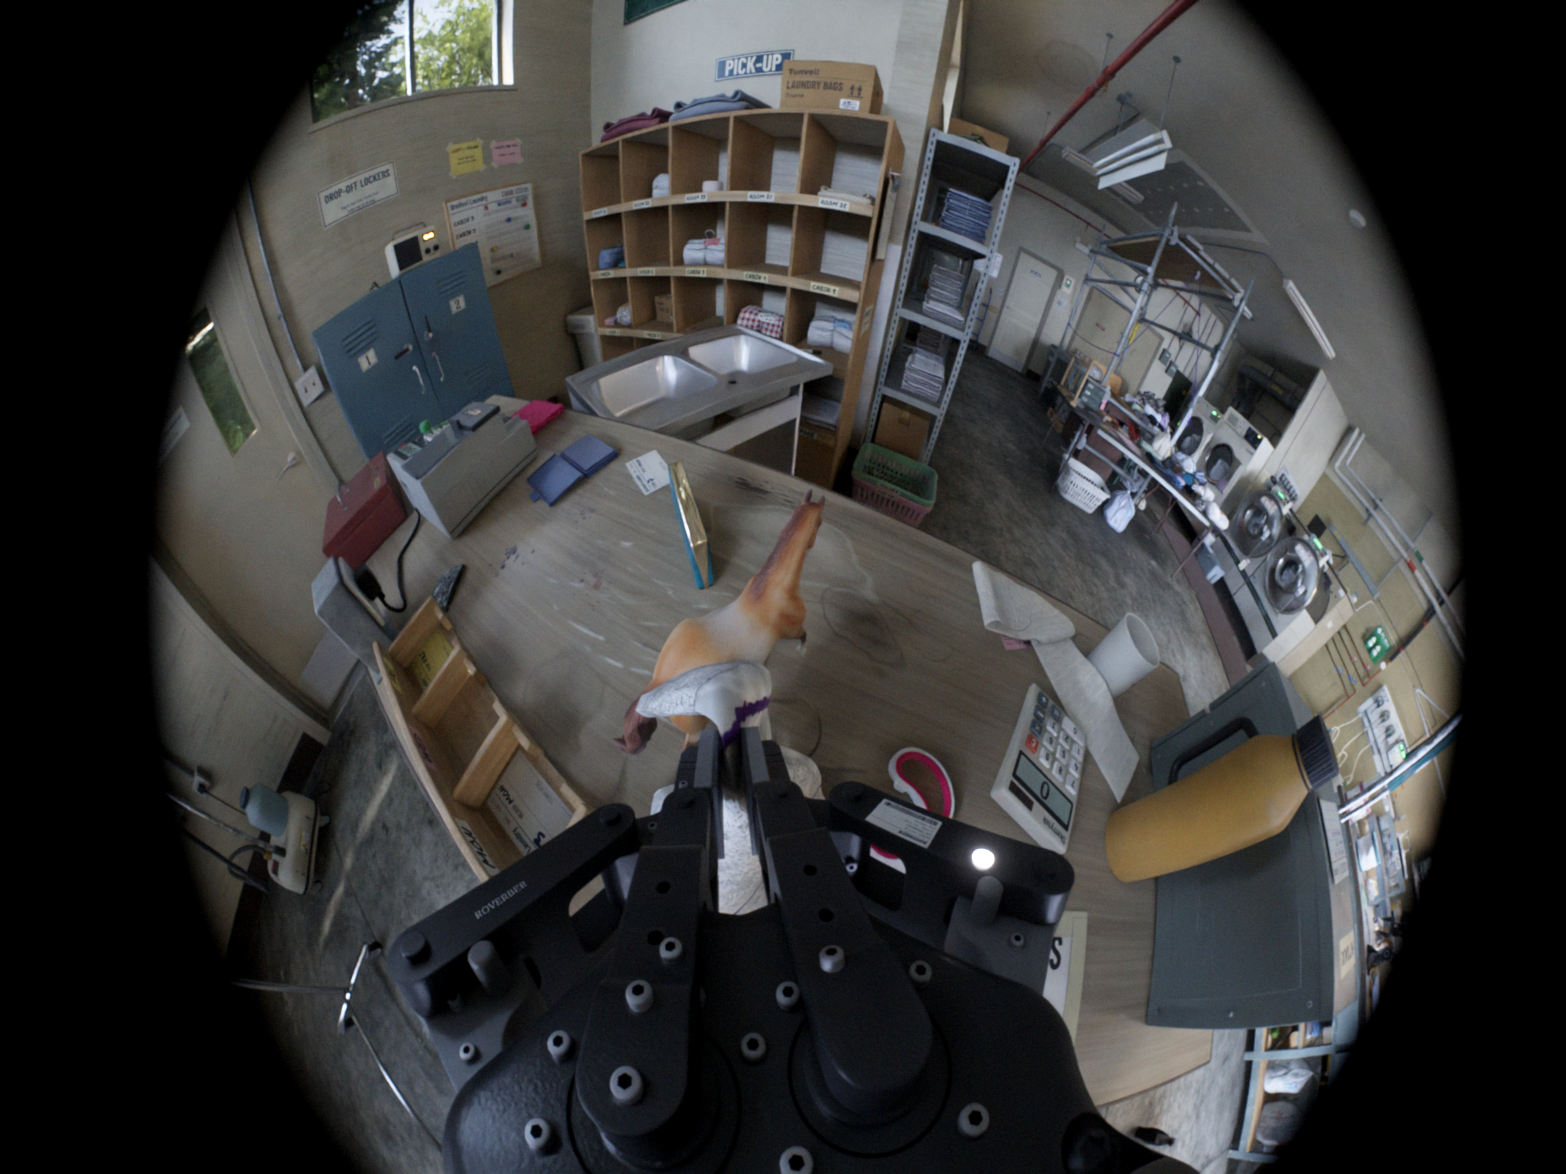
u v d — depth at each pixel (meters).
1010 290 4.707
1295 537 1.314
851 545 0.461
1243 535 2.185
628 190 1.048
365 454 0.580
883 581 0.433
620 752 0.273
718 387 0.896
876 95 0.702
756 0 0.500
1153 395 3.252
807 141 0.801
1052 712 0.328
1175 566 2.602
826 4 0.495
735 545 0.433
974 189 1.518
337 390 0.377
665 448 0.542
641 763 0.272
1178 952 0.142
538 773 0.238
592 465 0.478
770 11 0.544
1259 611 1.846
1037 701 0.339
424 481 0.288
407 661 0.245
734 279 1.312
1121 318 3.875
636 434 0.561
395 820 0.636
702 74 0.805
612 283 1.536
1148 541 2.722
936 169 1.413
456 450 0.329
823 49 0.667
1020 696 0.361
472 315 0.839
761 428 1.194
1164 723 0.356
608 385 0.934
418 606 0.297
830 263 1.397
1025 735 0.311
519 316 1.317
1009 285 4.646
